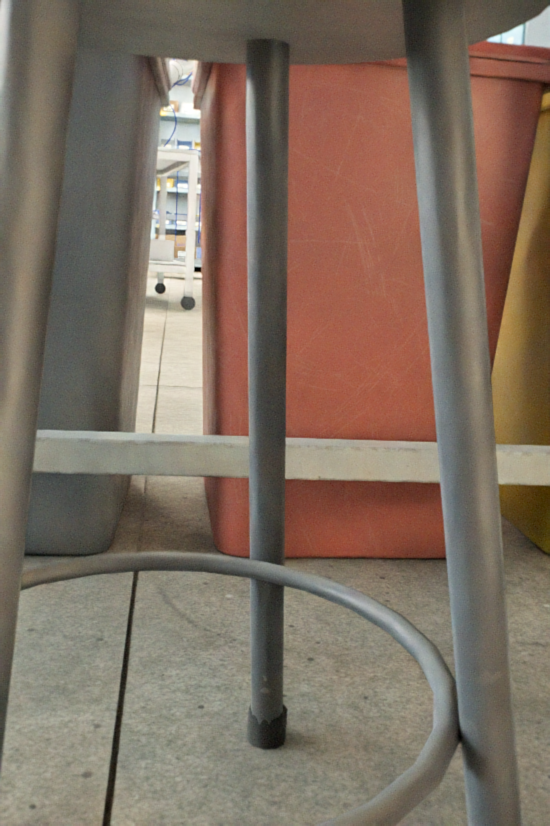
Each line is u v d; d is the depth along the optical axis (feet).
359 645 2.316
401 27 1.186
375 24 1.179
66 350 2.626
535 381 3.186
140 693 2.003
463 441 1.010
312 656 2.237
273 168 1.374
